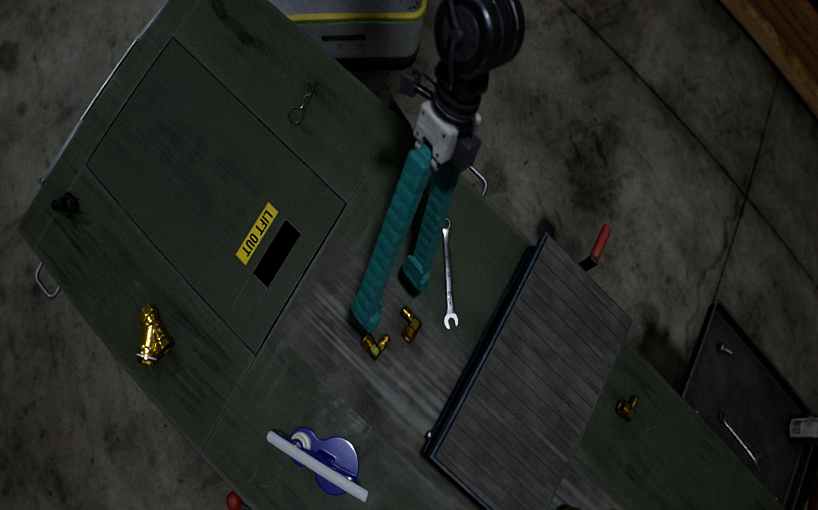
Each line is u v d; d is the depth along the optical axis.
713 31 1.933
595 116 1.775
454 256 1.051
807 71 1.862
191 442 0.930
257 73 1.070
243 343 0.978
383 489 0.959
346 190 1.049
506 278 1.056
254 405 0.957
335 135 1.066
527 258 1.027
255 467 0.937
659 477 1.023
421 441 0.982
